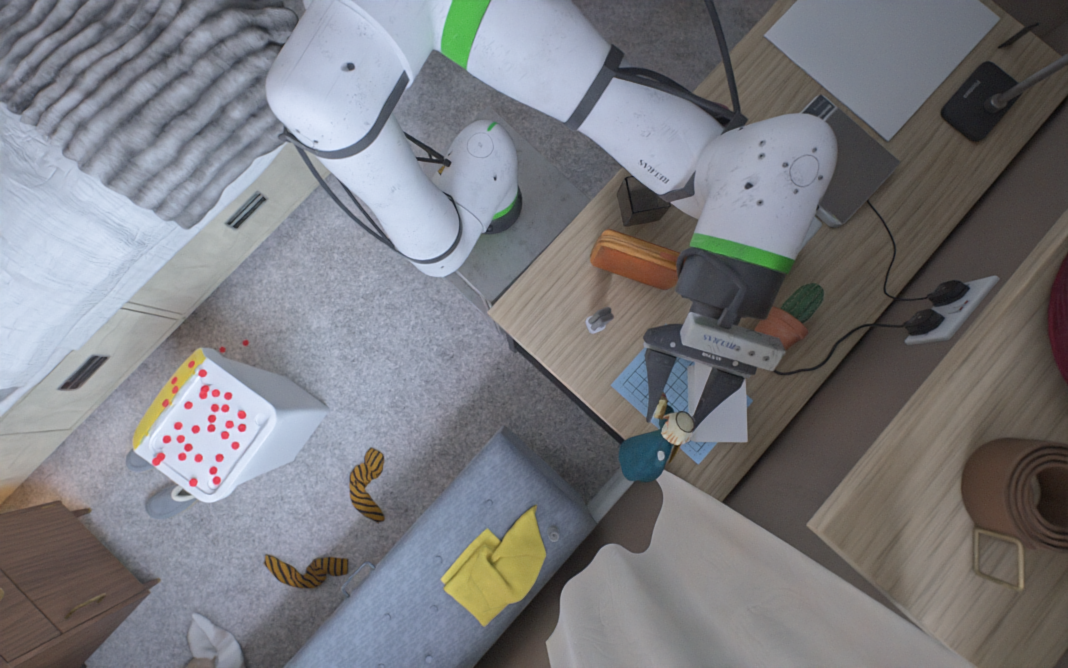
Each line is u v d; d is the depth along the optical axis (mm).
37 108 1007
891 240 983
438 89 1800
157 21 1022
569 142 1784
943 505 384
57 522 1471
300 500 1654
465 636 1189
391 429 1679
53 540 1416
